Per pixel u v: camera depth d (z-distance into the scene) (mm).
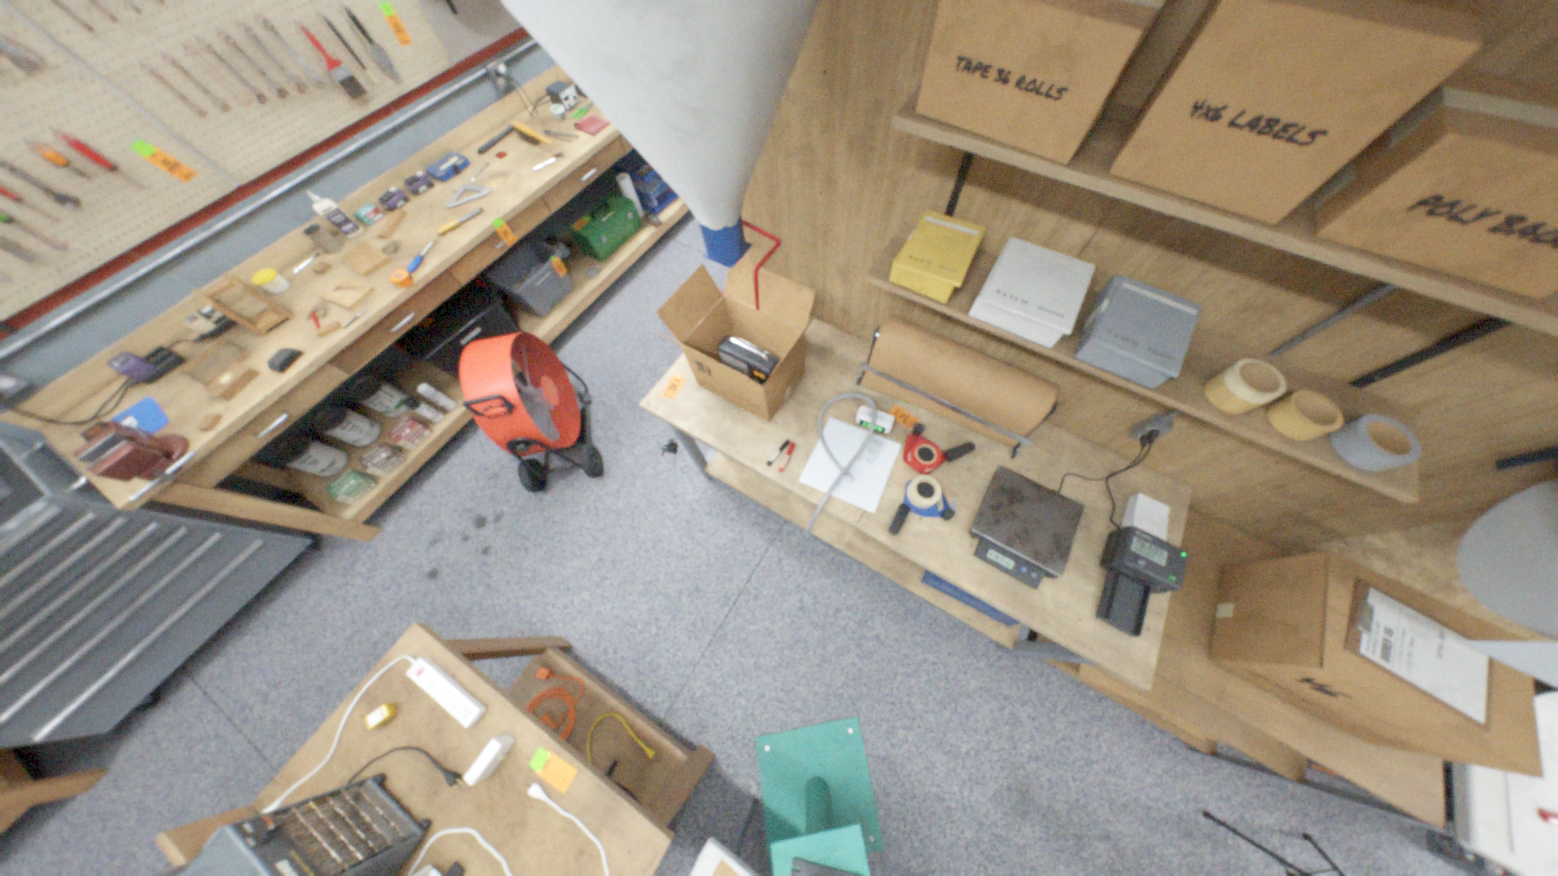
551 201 2292
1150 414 1292
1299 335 912
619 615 2120
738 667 2014
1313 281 836
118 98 1417
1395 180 528
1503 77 528
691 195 859
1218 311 966
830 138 1113
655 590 2169
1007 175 966
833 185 1222
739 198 916
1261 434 884
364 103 1905
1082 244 1002
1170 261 936
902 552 1352
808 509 2137
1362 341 872
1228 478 1334
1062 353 979
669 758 1684
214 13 1495
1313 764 1658
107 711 1791
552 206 2309
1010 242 1029
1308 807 1766
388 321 1903
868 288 1480
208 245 1730
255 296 1683
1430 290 578
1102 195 902
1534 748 942
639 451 2508
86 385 1622
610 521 2328
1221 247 868
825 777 1819
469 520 2340
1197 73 543
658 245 3259
